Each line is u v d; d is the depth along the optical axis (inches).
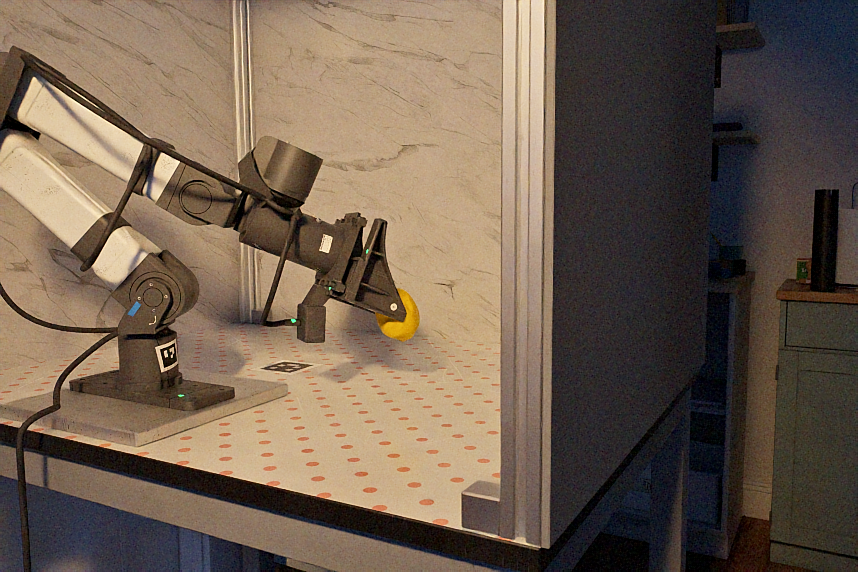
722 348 104.99
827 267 85.15
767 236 101.61
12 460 30.79
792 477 88.25
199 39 51.51
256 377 38.16
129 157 30.70
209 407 30.35
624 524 99.19
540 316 18.43
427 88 47.94
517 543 19.38
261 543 24.34
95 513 55.87
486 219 46.80
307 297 33.36
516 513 19.43
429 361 41.84
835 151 96.66
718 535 91.74
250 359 42.65
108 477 27.85
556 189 18.15
